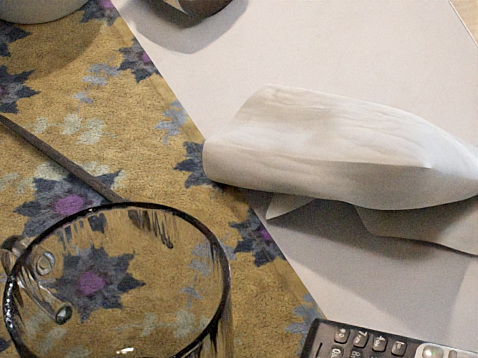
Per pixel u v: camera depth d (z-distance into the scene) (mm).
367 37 848
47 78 839
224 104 813
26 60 854
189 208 746
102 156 783
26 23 879
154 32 870
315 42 849
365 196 682
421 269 703
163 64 846
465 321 676
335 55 838
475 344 665
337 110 732
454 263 705
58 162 772
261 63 838
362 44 843
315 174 694
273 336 675
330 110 735
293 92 770
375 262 710
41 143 784
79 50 857
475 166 710
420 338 671
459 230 712
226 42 857
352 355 631
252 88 822
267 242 722
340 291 697
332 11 871
